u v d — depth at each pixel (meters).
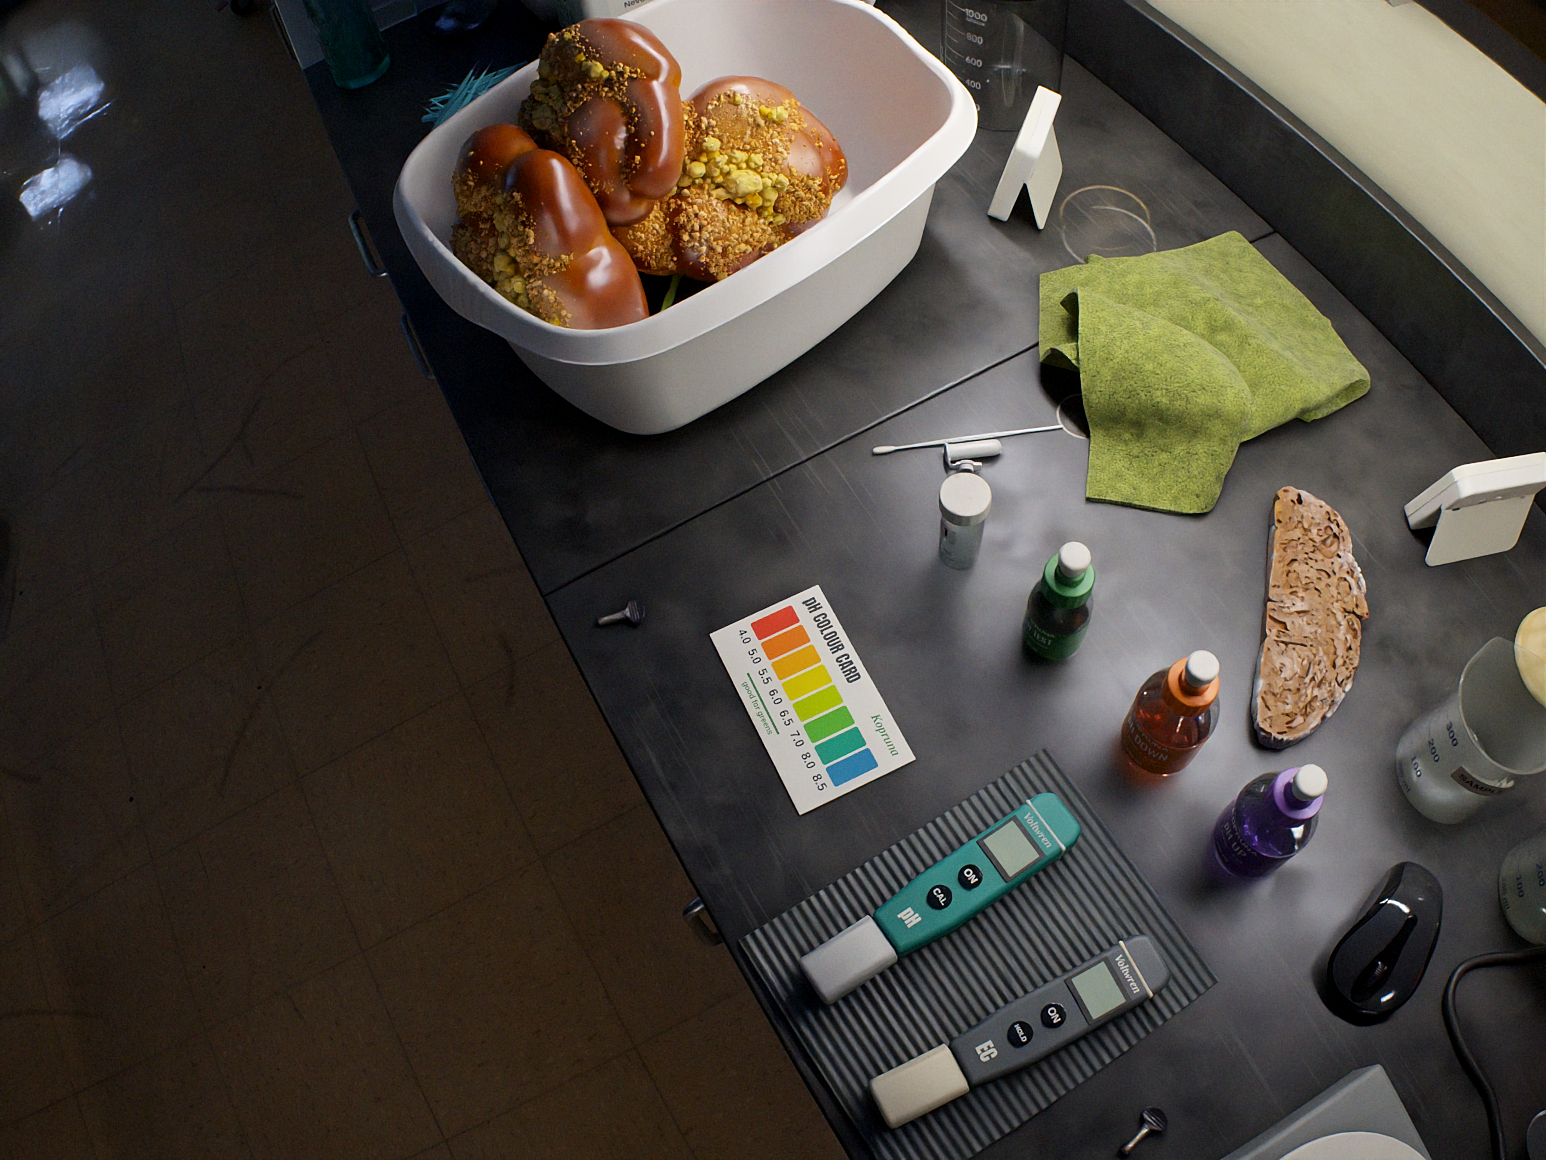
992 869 0.593
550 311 0.684
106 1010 1.473
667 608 0.710
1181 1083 0.548
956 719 0.660
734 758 0.659
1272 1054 0.549
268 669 1.740
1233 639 0.668
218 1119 1.391
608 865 1.550
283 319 2.124
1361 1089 0.494
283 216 2.288
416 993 1.476
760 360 0.744
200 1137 1.377
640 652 0.696
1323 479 0.717
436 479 1.890
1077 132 0.897
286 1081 1.419
